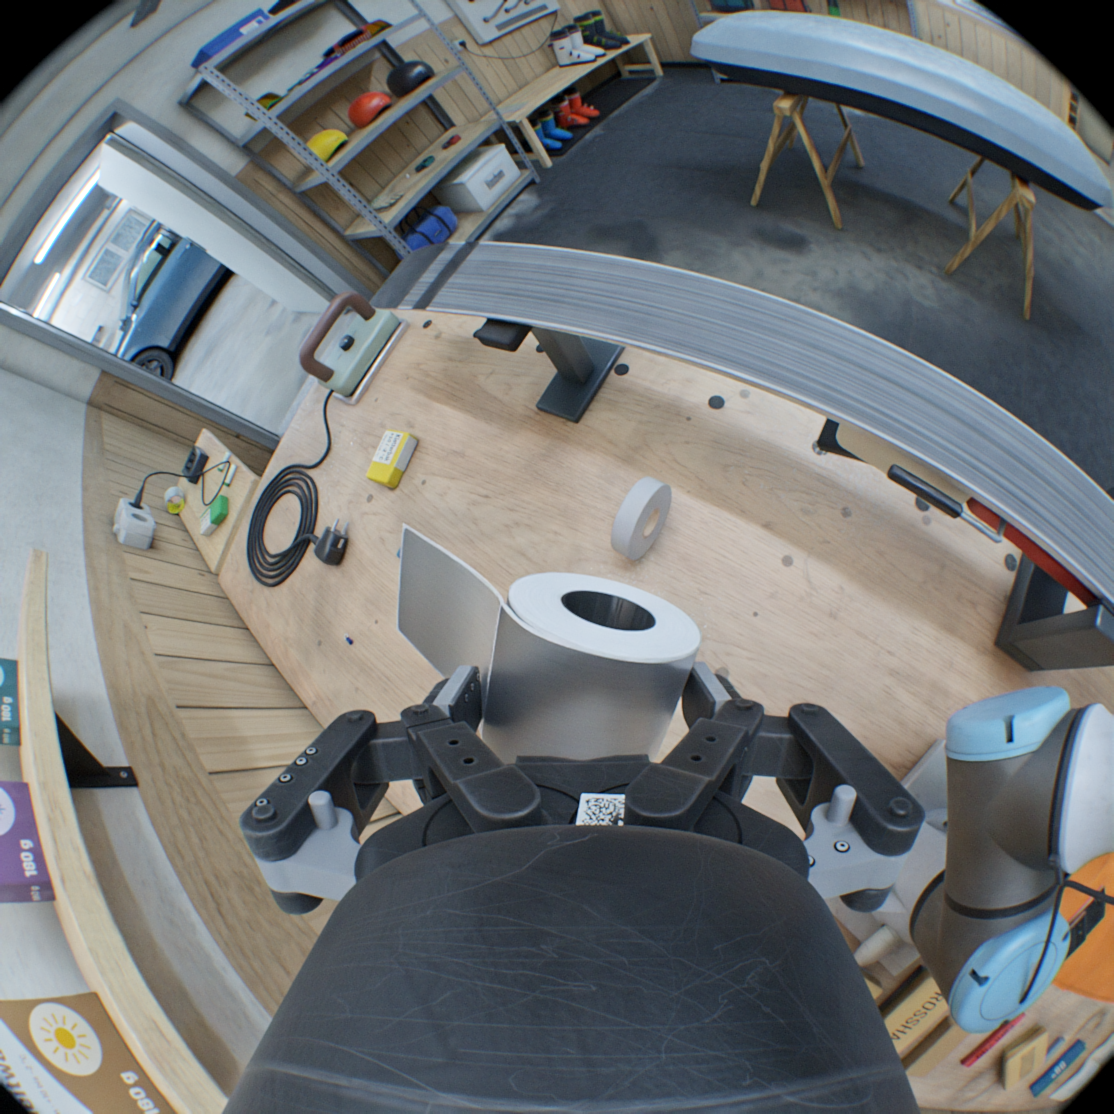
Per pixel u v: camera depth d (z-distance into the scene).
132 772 0.281
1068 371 0.755
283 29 0.555
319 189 1.430
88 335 3.830
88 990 0.089
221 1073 0.107
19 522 0.382
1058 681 0.243
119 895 0.175
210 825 0.306
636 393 0.476
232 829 0.321
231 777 0.380
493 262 0.371
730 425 0.429
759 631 0.389
